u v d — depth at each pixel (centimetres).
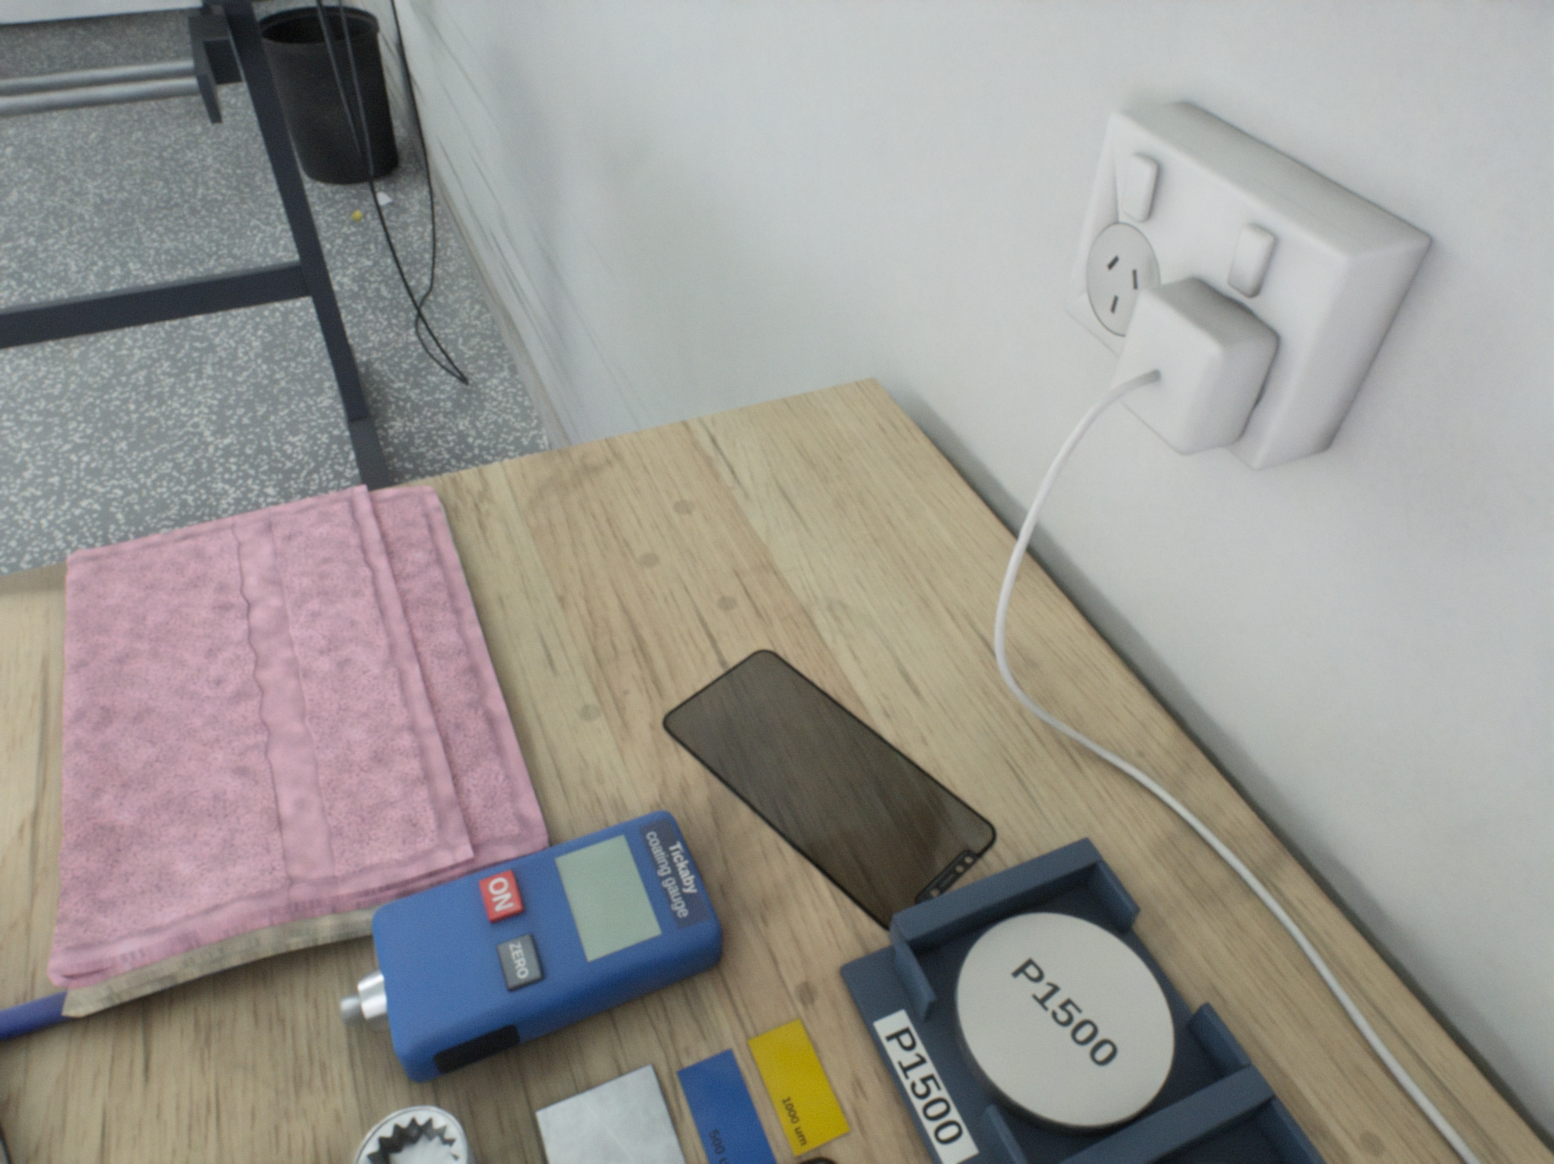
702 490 58.1
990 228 54.5
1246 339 34.2
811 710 47.3
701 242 96.8
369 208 274.7
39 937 38.8
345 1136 34.4
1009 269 53.9
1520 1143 35.3
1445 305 33.1
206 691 45.2
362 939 39.1
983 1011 36.5
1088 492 52.7
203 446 202.7
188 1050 36.1
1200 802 44.6
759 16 73.2
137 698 44.8
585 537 55.1
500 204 195.0
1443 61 31.2
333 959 38.6
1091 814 44.0
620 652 49.5
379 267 253.2
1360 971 39.4
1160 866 42.3
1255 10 36.7
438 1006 34.5
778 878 41.4
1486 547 34.0
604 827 42.8
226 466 198.7
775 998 38.0
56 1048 36.0
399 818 41.1
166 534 52.1
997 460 59.7
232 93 326.4
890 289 66.1
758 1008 37.8
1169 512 47.5
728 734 46.2
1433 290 33.3
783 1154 34.4
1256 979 39.1
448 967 35.4
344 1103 35.1
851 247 69.5
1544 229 29.9
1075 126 46.6
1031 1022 36.3
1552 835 34.5
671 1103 35.4
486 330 234.9
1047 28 46.6
